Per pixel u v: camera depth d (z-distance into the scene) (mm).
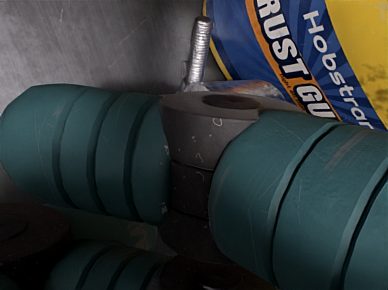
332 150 53
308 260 52
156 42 210
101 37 198
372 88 146
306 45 154
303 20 147
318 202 51
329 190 50
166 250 237
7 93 186
